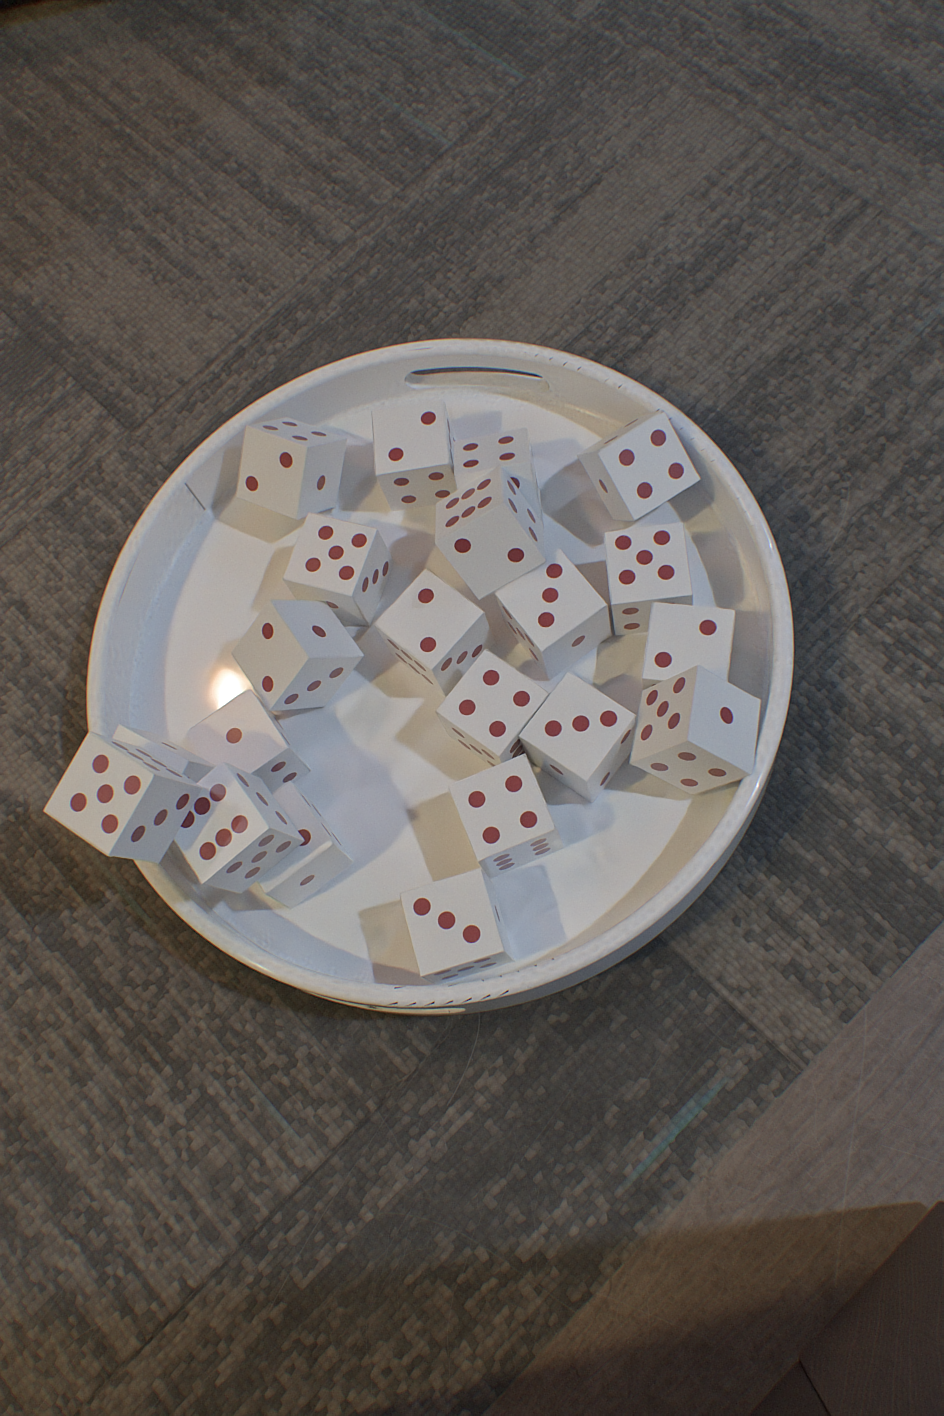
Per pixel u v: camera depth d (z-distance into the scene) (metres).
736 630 0.798
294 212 0.988
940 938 0.727
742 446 0.854
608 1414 0.674
